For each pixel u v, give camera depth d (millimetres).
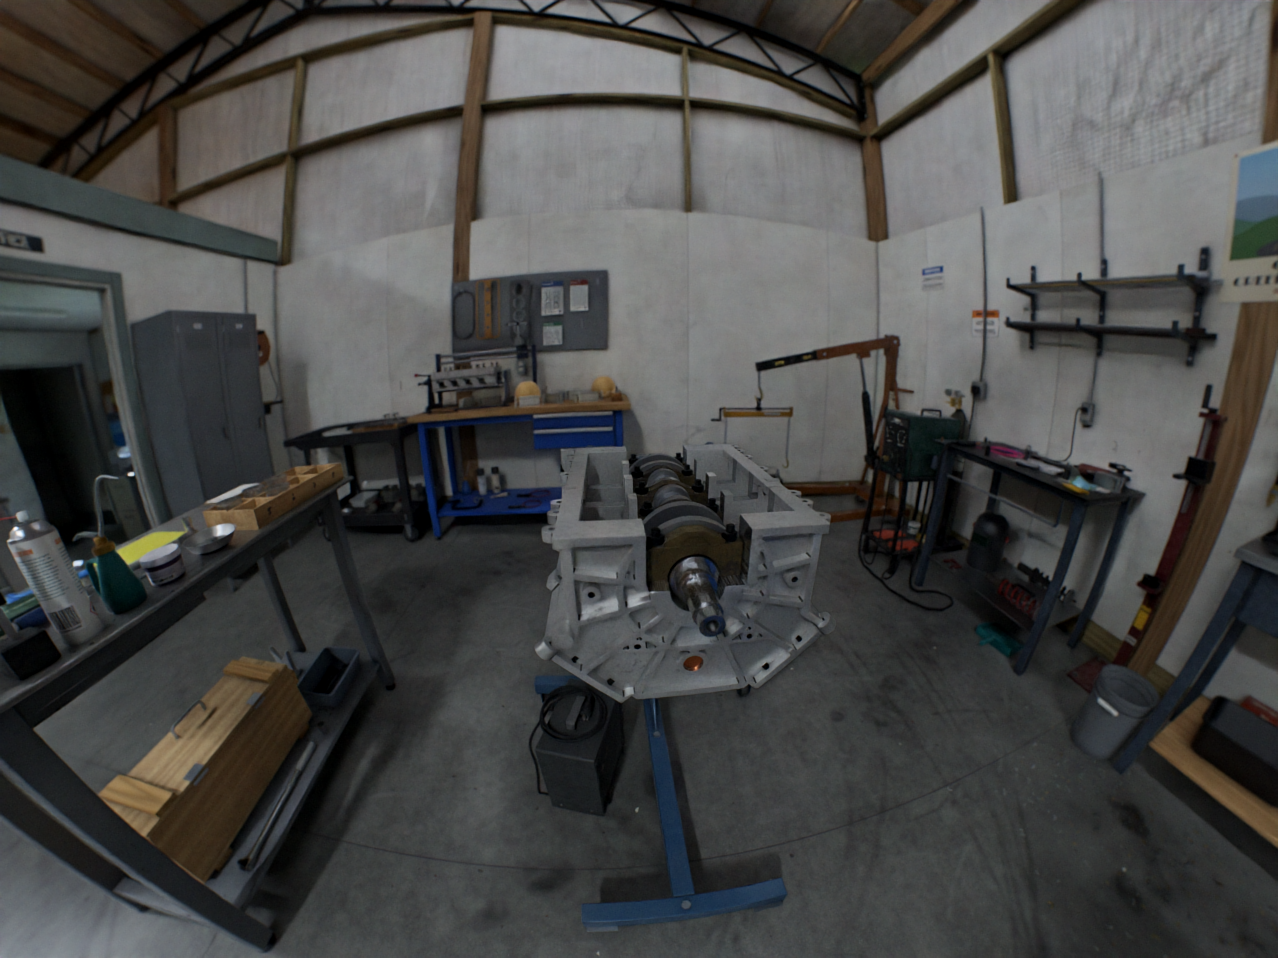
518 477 3358
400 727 1224
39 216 647
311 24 1729
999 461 1513
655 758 1067
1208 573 794
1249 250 541
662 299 3046
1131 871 468
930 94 1820
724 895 650
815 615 550
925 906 600
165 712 911
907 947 519
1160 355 951
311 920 509
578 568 501
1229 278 624
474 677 1548
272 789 706
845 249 3023
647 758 1217
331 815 808
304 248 2540
